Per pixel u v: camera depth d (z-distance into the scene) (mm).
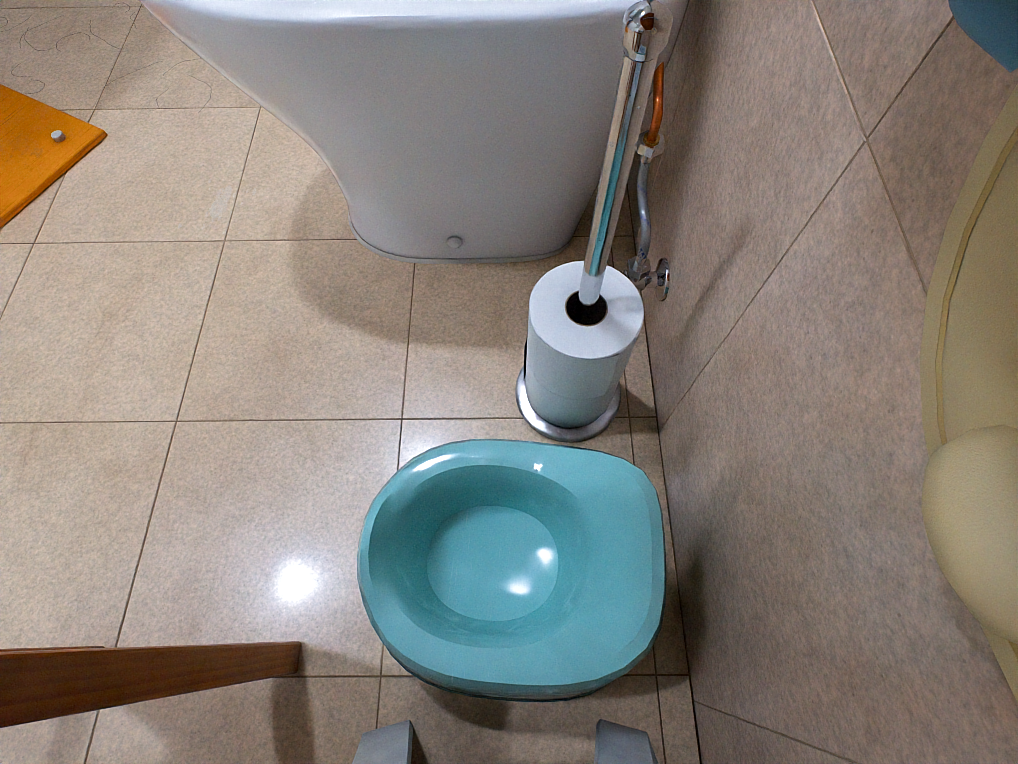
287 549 645
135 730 570
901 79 260
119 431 710
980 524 151
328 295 795
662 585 437
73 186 891
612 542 486
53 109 949
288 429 709
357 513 662
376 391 730
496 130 566
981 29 159
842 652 311
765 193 400
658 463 683
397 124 554
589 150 621
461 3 438
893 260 266
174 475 685
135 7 1090
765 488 404
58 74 1008
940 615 239
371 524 502
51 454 698
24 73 1011
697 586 558
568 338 517
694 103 553
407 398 725
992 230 170
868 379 286
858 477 295
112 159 915
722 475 488
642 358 745
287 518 660
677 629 603
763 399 406
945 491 161
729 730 477
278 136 933
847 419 304
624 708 572
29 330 777
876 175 278
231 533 654
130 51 1033
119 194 882
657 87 517
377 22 435
